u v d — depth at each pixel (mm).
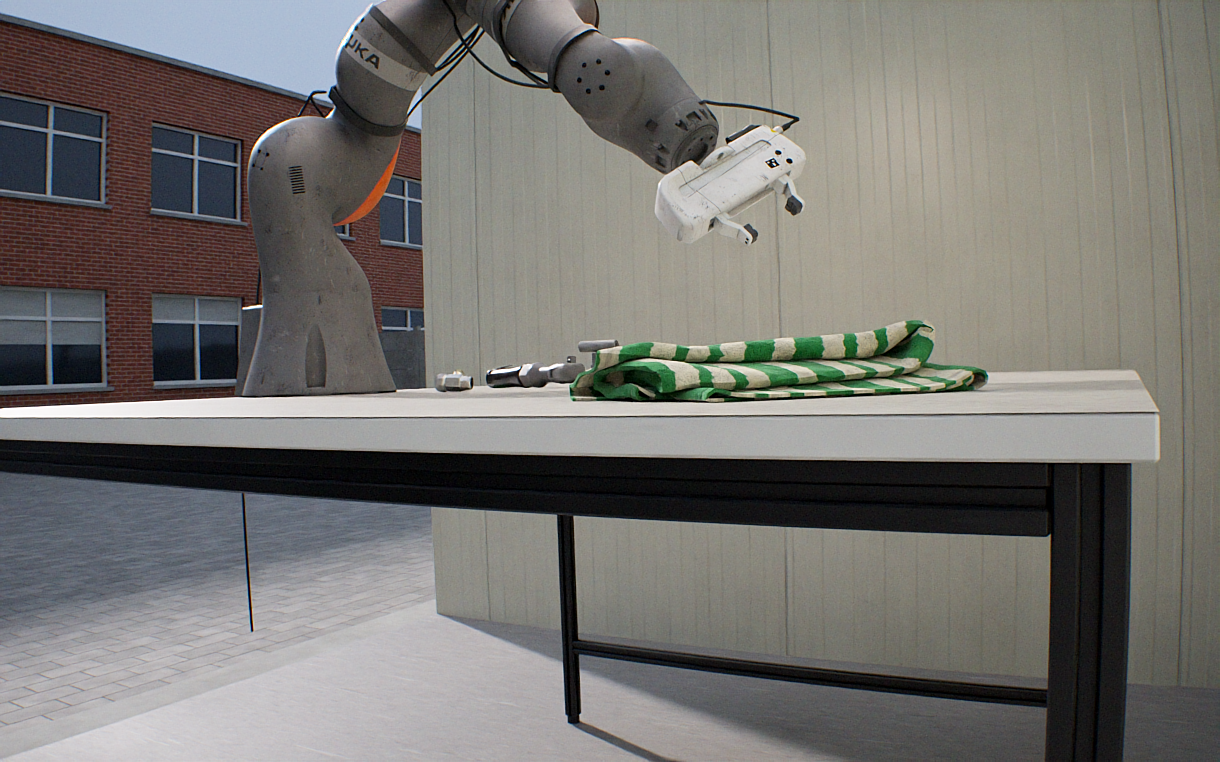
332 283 1391
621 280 3019
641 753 2092
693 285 2902
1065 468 347
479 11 1221
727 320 2854
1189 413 2262
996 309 2486
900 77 2581
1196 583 2260
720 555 2889
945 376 634
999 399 475
